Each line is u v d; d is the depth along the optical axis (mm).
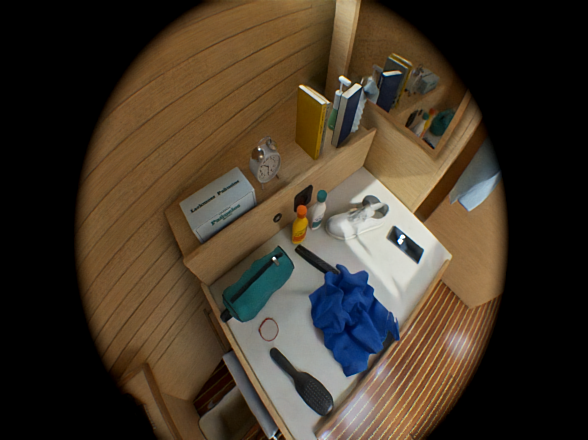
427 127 588
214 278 651
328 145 750
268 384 542
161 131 488
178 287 785
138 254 589
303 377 538
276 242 736
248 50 586
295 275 684
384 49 565
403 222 791
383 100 668
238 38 535
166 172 557
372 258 719
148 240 597
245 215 569
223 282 666
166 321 789
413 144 671
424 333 1327
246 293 544
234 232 561
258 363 565
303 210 600
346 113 642
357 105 686
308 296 654
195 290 874
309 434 489
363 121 801
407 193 794
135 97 392
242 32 534
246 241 639
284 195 616
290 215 737
